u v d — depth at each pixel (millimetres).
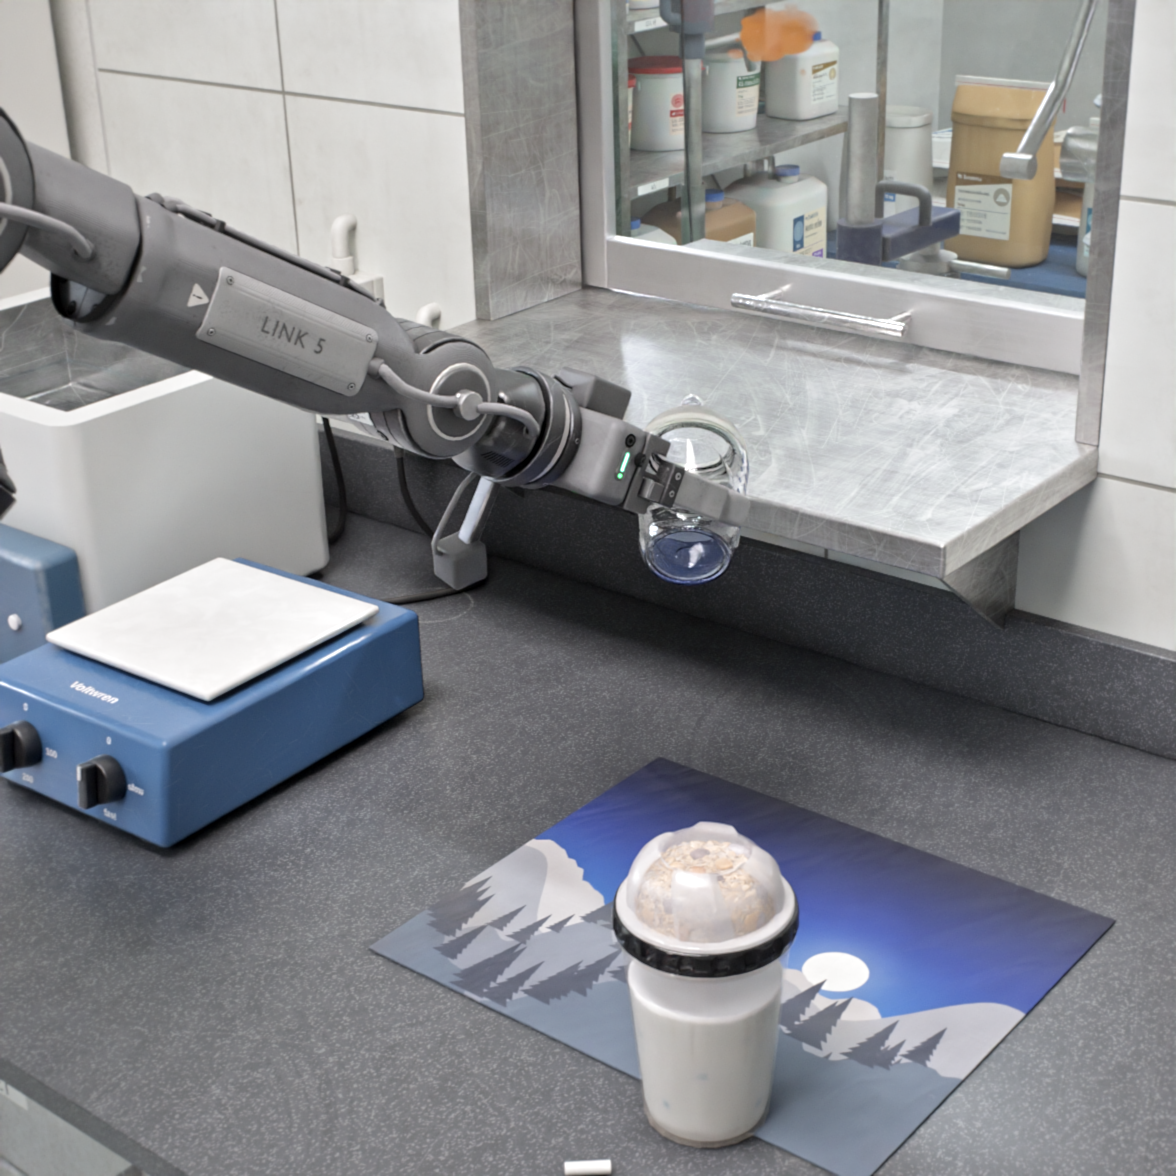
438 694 1541
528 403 1080
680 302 1754
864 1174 1016
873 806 1362
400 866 1309
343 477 1894
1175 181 1276
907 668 1534
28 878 1310
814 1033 1126
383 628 1454
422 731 1485
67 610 1536
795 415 1460
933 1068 1094
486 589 1726
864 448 1390
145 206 904
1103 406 1365
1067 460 1355
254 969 1205
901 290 1593
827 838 1322
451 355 1031
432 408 1028
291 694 1384
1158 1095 1070
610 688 1542
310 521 1726
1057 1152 1030
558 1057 1116
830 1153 1032
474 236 1694
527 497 1740
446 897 1269
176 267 907
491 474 1099
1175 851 1297
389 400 1015
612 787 1394
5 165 825
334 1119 1072
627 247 1761
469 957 1207
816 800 1372
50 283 931
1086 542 1411
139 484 1563
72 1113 1098
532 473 1106
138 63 1903
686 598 1659
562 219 1758
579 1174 1023
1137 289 1319
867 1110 1063
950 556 1234
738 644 1608
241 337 941
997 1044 1114
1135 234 1306
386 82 1699
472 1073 1105
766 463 1368
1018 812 1349
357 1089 1096
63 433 1499
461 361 1035
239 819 1373
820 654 1586
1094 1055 1103
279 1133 1063
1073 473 1354
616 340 1652
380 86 1705
